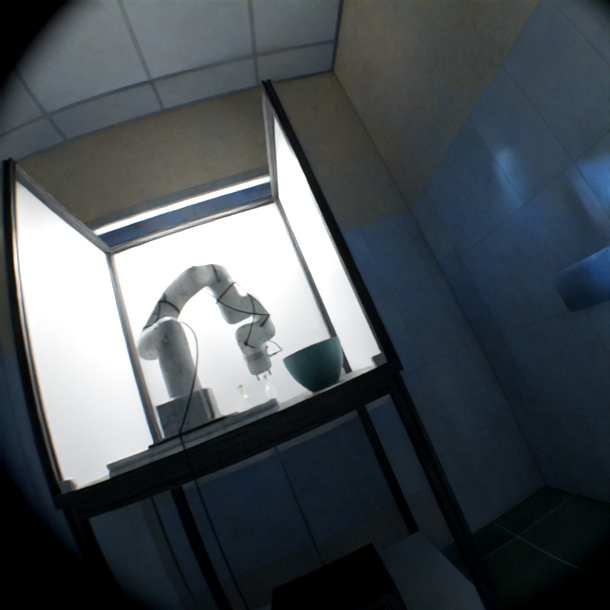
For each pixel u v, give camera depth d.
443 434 1.563
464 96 1.225
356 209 1.889
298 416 0.740
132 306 1.437
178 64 1.707
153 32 1.486
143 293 1.462
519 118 1.036
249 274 1.553
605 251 0.881
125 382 1.227
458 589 0.835
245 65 1.896
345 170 1.962
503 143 1.138
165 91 1.823
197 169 1.847
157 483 0.673
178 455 0.681
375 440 1.360
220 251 1.570
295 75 2.113
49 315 0.890
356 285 0.855
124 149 1.835
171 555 1.254
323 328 1.518
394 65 1.556
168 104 1.911
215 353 1.424
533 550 1.124
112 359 1.192
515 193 1.171
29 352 0.714
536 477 1.543
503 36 0.963
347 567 1.014
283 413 0.737
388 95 1.705
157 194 1.771
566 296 1.055
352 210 1.884
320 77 2.175
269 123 1.184
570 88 0.837
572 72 0.812
